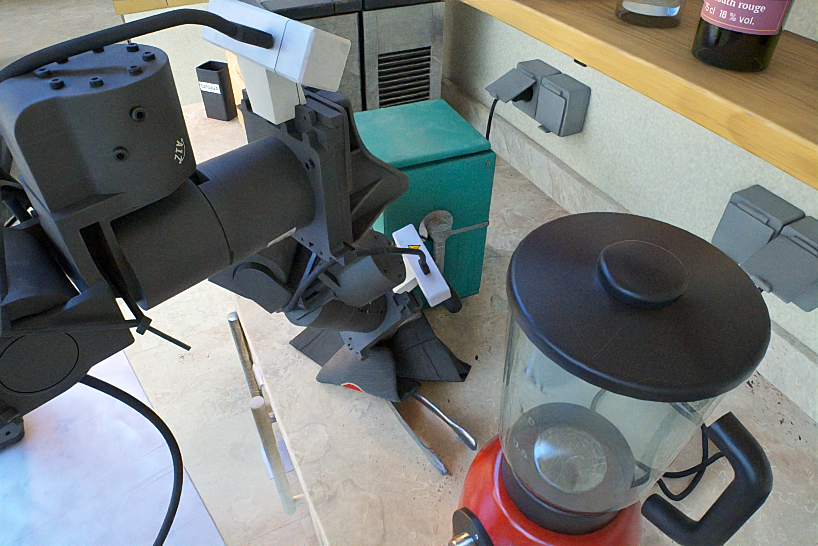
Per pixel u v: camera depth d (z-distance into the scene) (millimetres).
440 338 765
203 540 553
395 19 956
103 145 213
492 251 911
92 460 618
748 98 430
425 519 573
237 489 1523
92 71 216
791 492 593
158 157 229
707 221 755
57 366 228
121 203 230
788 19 576
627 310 291
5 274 215
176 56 2644
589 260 323
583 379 272
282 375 714
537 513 412
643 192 847
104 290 228
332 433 650
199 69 1191
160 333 246
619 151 868
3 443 622
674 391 257
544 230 347
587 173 951
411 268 584
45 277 228
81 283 247
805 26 562
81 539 549
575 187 958
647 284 289
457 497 592
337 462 621
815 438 645
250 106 317
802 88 451
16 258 231
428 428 657
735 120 423
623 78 514
